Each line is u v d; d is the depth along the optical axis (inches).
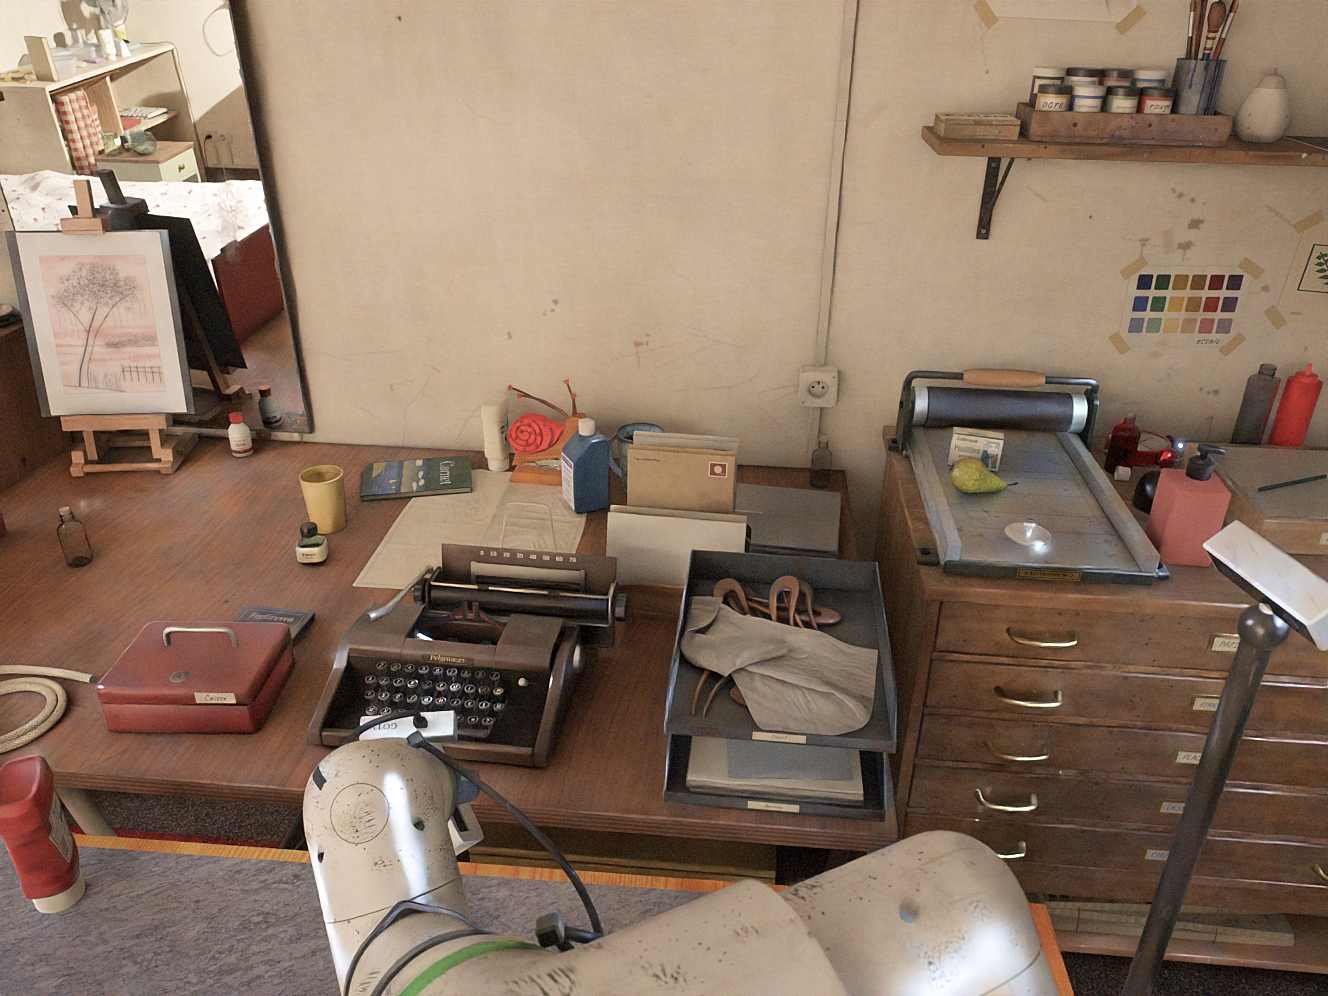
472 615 55.15
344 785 29.17
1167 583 57.70
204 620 59.75
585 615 54.48
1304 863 64.68
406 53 68.89
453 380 79.67
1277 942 70.24
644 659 56.99
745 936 15.48
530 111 69.88
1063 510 62.86
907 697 63.11
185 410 76.93
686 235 72.80
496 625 54.77
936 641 59.57
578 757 49.73
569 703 53.42
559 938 19.33
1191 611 56.26
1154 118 60.67
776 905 16.08
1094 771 63.05
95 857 44.56
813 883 17.40
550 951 18.63
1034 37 64.98
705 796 46.63
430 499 73.95
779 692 47.07
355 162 72.57
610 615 54.06
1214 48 64.34
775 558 55.53
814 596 55.33
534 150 71.05
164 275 73.79
